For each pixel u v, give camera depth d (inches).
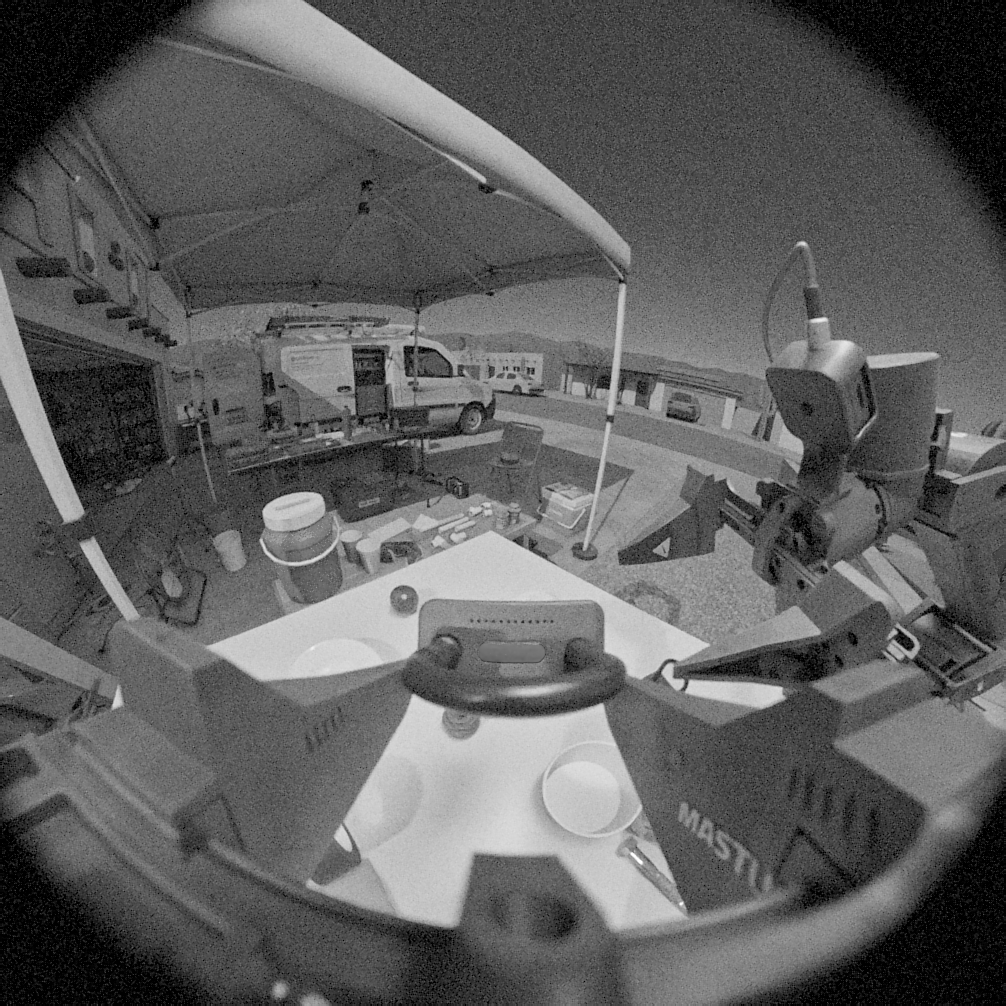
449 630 4.65
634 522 110.39
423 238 71.64
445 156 20.55
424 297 111.34
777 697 15.84
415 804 11.62
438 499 119.77
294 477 106.24
